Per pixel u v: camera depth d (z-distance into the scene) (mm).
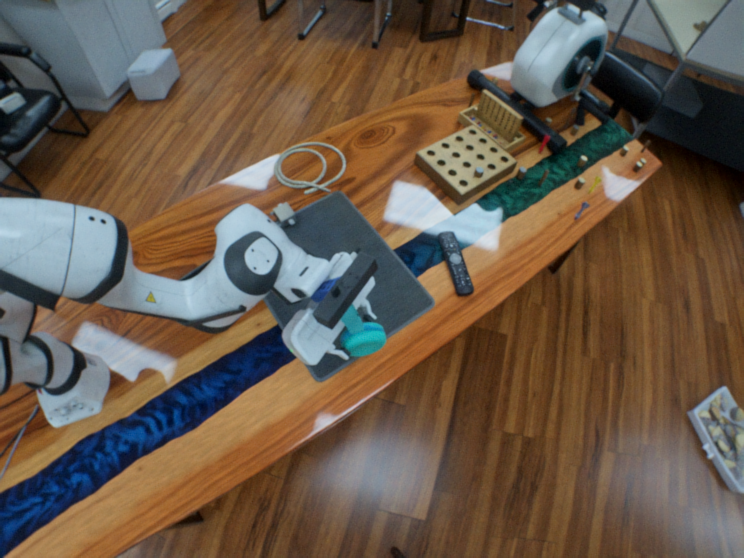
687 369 1708
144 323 933
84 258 367
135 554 1230
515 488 1450
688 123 2392
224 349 916
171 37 2947
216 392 865
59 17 1764
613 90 1727
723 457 1460
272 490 1416
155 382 864
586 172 1263
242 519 1350
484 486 1455
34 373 614
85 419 801
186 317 582
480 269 1053
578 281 1930
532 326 1801
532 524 1375
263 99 2490
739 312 1885
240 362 903
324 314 554
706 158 2559
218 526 1326
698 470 1458
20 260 317
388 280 1021
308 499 1409
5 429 763
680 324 1833
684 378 1684
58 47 1964
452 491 1444
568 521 1376
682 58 1763
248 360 907
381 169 1207
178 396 853
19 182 2113
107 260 391
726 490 1414
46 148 2269
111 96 2431
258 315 962
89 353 881
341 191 1154
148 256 1026
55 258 342
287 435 830
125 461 766
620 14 3311
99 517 697
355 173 1194
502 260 1071
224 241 575
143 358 889
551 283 1917
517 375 1685
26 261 321
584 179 1245
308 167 1198
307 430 838
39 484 713
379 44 2865
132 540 683
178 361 893
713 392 1646
